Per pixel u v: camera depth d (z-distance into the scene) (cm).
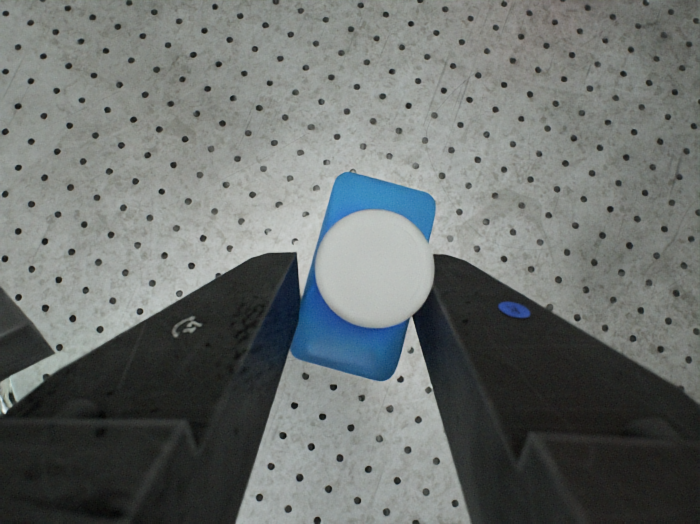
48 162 25.8
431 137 26.4
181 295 25.7
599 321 25.2
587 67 27.2
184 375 5.3
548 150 26.4
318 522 23.8
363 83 26.8
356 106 26.6
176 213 25.5
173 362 5.6
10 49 26.6
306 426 24.2
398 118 26.5
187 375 5.2
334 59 26.9
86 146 25.9
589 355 5.7
